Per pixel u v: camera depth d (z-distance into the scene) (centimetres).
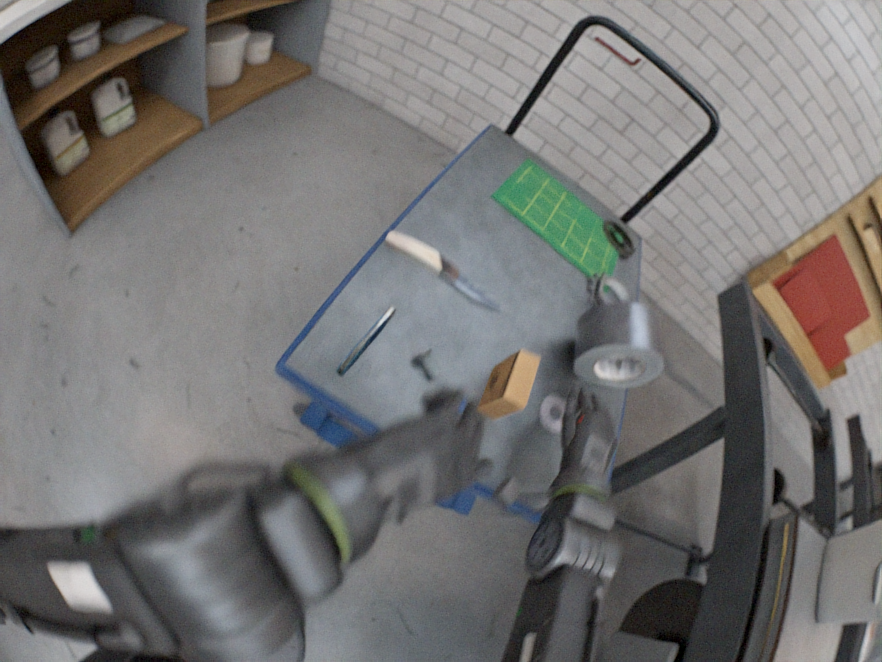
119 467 62.4
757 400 59.8
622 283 65.5
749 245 130.6
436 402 25.5
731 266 143.6
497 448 43.2
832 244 100.2
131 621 6.8
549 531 27.4
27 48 34.2
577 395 40.3
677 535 121.3
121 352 74.7
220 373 86.4
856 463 101.2
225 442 79.4
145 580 7.5
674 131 115.0
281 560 11.5
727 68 84.6
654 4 81.3
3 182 61.8
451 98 147.9
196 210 102.7
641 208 83.2
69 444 56.4
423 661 70.2
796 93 73.5
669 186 133.7
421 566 84.5
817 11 43.9
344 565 77.4
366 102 163.9
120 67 88.0
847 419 121.4
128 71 94.0
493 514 99.3
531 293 57.4
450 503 78.5
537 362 42.6
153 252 90.3
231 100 124.2
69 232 74.5
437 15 117.6
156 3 69.2
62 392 60.5
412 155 156.7
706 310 169.8
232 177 114.0
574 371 53.8
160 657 30.2
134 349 77.0
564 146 144.1
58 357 63.1
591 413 37.4
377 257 48.7
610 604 96.7
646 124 119.1
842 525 168.3
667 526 121.4
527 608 23.0
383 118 162.3
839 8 35.4
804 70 64.8
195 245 97.8
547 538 26.9
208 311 91.8
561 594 21.2
